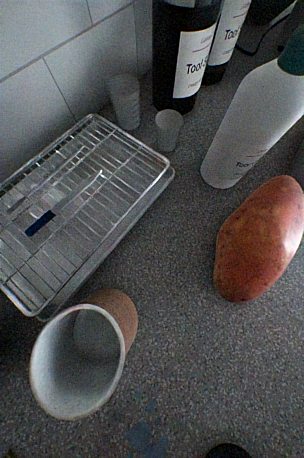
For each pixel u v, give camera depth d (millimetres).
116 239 205
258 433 162
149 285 205
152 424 162
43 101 218
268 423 164
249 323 193
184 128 291
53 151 269
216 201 245
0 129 199
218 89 327
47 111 229
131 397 169
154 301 199
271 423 164
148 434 159
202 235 227
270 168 266
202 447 158
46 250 213
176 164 265
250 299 147
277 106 128
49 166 251
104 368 150
